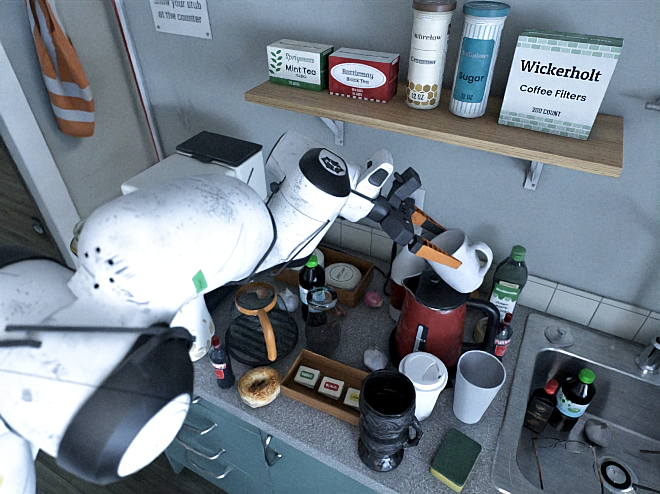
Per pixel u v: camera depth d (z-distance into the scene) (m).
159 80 1.344
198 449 1.392
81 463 0.287
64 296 0.326
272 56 0.944
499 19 0.719
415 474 0.834
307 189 0.602
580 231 0.990
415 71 0.819
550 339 1.072
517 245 1.012
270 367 0.990
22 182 2.186
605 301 1.049
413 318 0.923
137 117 2.582
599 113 0.842
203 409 1.162
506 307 1.086
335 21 0.983
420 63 0.805
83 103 2.148
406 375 0.846
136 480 1.700
